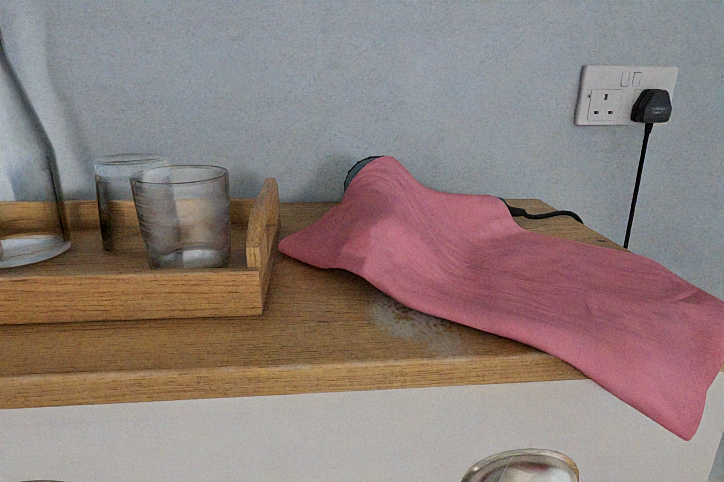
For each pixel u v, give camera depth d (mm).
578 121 720
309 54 663
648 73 706
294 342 339
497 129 722
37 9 615
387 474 369
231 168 705
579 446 378
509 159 740
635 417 373
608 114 720
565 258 494
